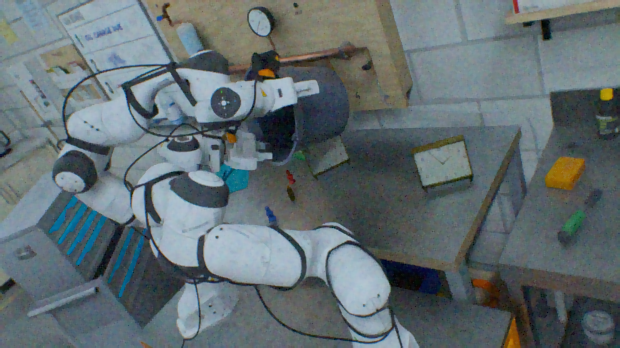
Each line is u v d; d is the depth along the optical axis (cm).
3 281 381.1
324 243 93.6
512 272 104.9
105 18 237.9
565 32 124.0
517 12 112.5
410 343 105.8
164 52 227.7
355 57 150.4
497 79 142.8
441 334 112.7
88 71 283.6
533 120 144.5
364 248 92.8
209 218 85.1
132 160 333.3
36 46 305.5
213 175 87.4
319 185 163.4
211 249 81.1
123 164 346.7
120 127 107.7
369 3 135.6
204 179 84.9
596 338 158.2
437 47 147.4
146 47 233.6
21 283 196.1
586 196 112.2
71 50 279.5
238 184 187.7
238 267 81.3
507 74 140.1
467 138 152.9
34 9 275.7
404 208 134.8
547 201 115.7
